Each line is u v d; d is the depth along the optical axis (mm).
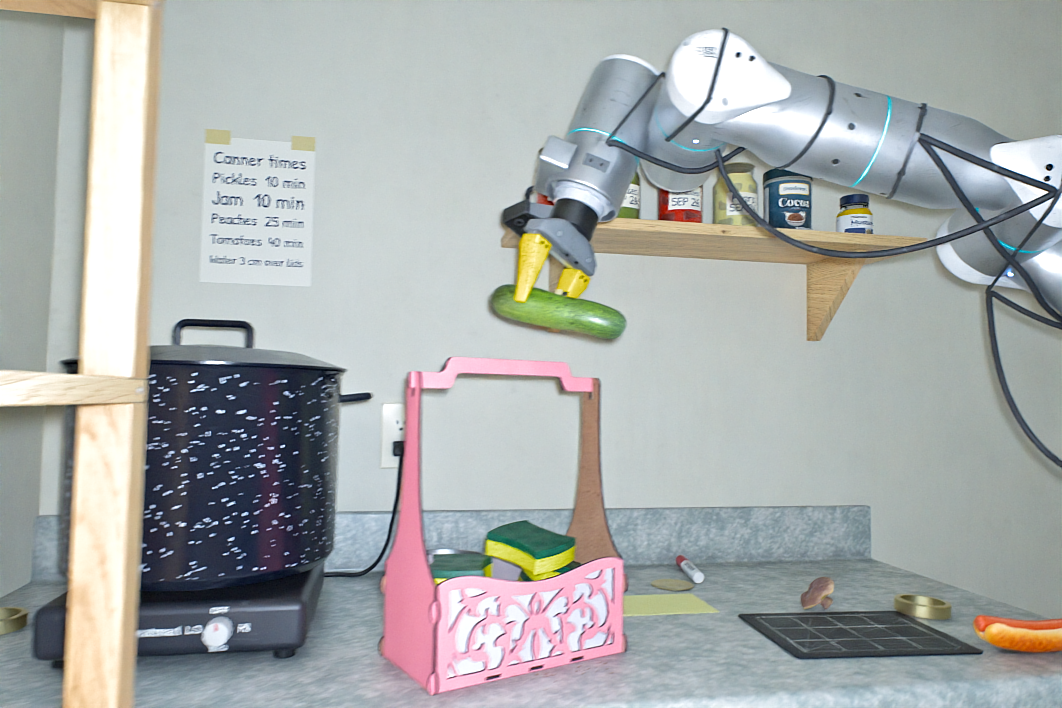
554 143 898
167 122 1261
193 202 1263
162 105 1261
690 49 800
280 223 1288
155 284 1245
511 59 1382
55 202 1221
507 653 803
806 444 1458
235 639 823
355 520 1269
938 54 1559
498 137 1370
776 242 1275
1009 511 1538
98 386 517
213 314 1260
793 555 1419
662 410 1405
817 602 1065
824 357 1474
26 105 1115
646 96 927
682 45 805
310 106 1308
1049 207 773
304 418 895
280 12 1306
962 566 1510
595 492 944
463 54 1365
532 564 835
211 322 971
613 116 910
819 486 1459
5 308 1070
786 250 1341
